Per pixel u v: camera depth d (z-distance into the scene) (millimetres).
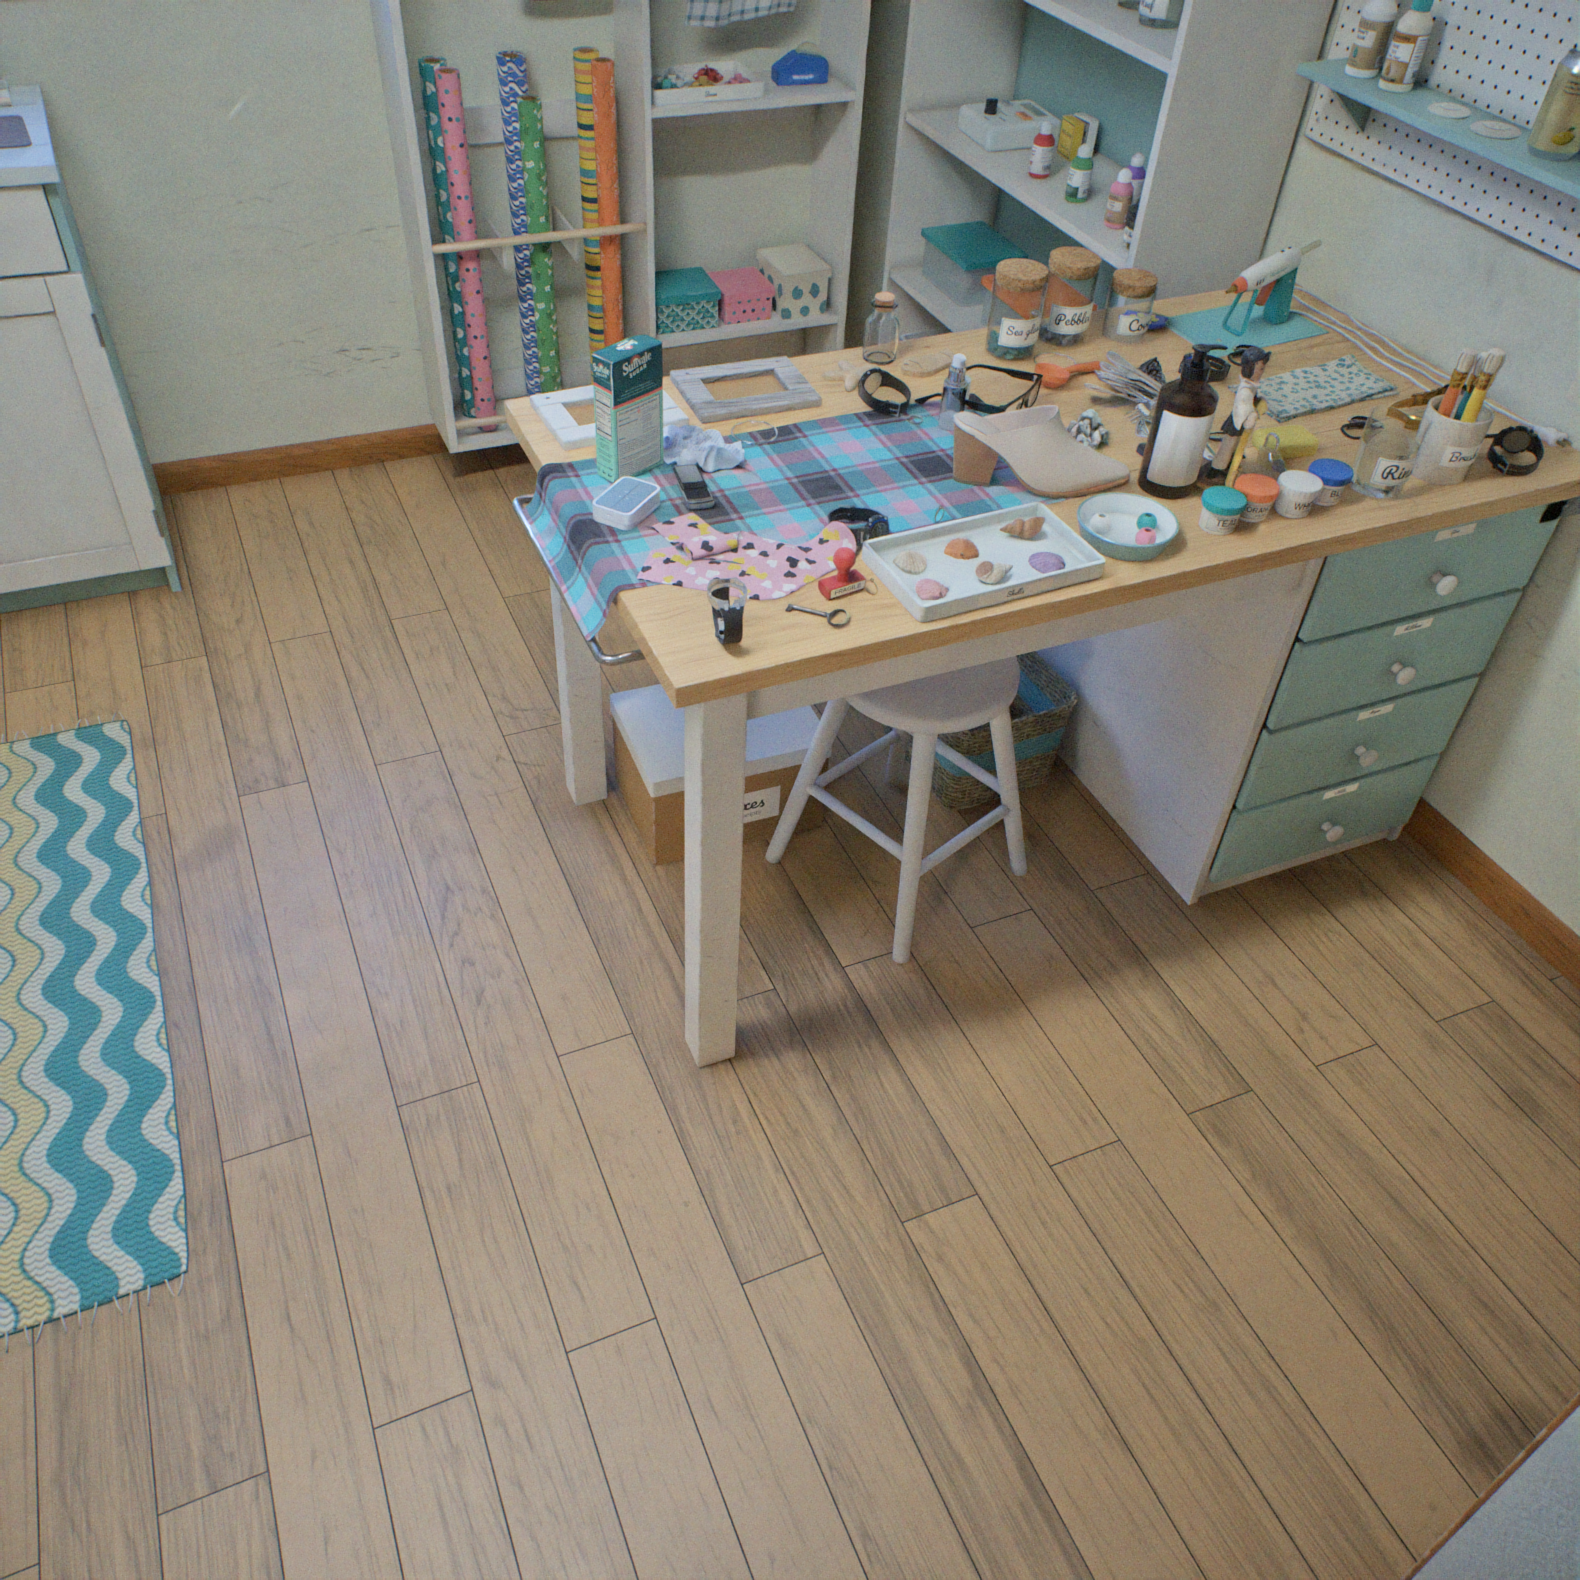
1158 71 2670
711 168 3238
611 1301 1817
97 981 2161
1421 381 2207
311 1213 1891
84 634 2807
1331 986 2273
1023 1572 1604
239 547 3062
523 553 3100
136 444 2705
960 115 2923
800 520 1824
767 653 1608
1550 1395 1791
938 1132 2030
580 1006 2170
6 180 2324
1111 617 1839
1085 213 2632
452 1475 1652
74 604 2879
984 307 3125
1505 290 2124
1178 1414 1745
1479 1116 2099
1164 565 1784
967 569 1747
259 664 2763
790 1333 1796
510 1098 2039
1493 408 2142
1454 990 2280
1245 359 1814
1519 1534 1021
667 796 2301
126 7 2610
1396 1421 1755
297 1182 1924
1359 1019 2225
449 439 3188
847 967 2253
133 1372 1727
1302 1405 1762
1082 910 2372
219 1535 1597
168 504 3175
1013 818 2330
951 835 2493
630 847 2433
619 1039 2126
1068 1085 2102
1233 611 2099
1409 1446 1733
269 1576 1568
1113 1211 1949
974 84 3059
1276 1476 1697
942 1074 2106
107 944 2216
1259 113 2352
